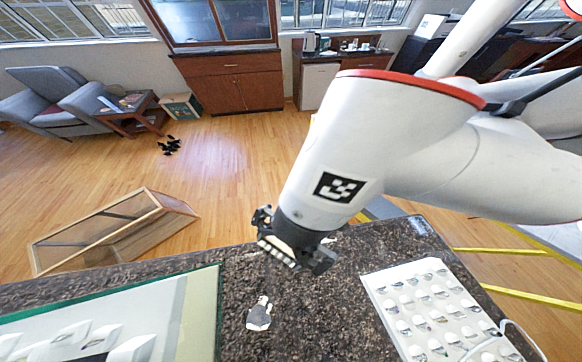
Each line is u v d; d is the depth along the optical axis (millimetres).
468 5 1803
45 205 1400
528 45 2125
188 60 1582
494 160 76
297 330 273
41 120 1605
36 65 1679
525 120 122
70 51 1620
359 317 283
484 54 2041
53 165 1720
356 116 70
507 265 1058
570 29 2258
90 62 1729
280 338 267
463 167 77
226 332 273
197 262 343
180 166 1687
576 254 346
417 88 56
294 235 148
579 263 345
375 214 993
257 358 253
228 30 1660
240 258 347
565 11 139
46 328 247
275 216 166
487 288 599
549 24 2146
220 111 2203
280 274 327
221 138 1992
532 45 2090
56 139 2022
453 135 75
